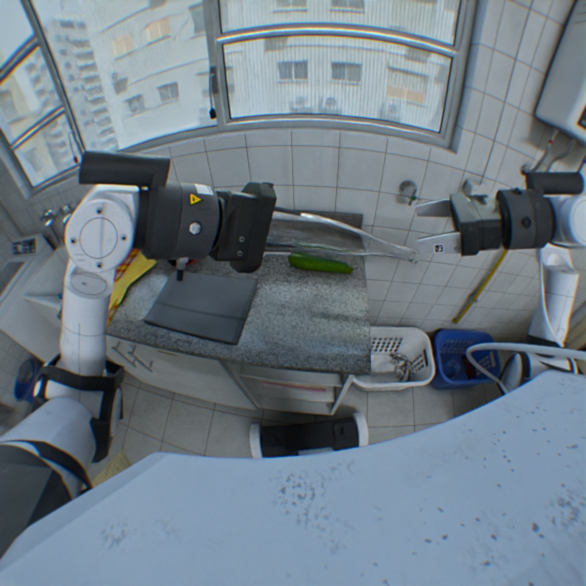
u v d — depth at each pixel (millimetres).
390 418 1237
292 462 57
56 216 854
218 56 473
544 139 416
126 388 1325
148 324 645
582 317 959
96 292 200
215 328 631
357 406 1301
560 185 170
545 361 227
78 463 112
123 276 777
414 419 1215
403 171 694
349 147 663
